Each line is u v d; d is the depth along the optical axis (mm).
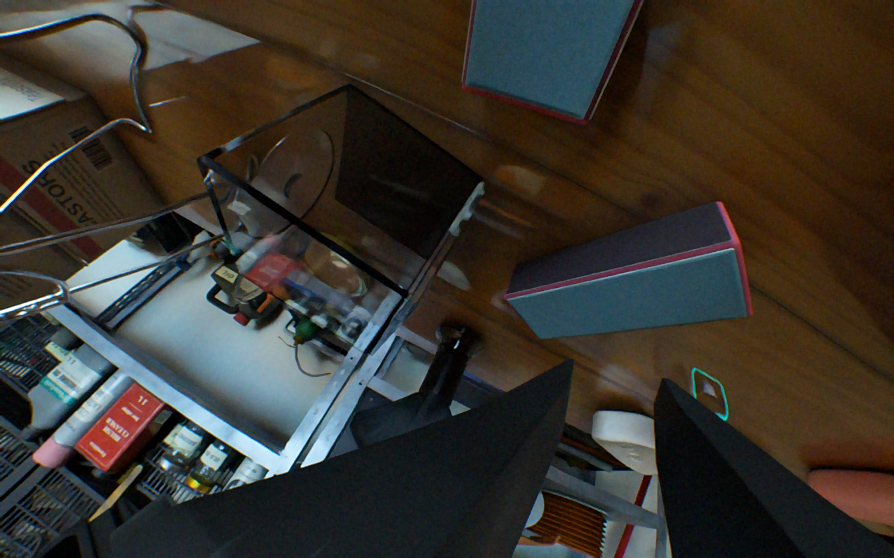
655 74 77
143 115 192
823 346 112
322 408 676
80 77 193
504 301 189
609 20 55
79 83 200
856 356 107
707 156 86
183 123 185
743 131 76
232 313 1004
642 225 110
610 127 93
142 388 599
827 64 57
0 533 444
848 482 158
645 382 191
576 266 121
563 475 729
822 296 98
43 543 472
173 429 627
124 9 129
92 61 172
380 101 120
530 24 62
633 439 203
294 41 113
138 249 1141
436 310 234
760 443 187
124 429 546
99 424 537
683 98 78
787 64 61
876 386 112
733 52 65
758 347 130
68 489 515
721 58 67
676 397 54
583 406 257
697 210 96
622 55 77
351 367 747
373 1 91
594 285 113
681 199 99
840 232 80
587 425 285
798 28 55
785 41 58
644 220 111
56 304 153
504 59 69
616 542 994
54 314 608
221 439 587
